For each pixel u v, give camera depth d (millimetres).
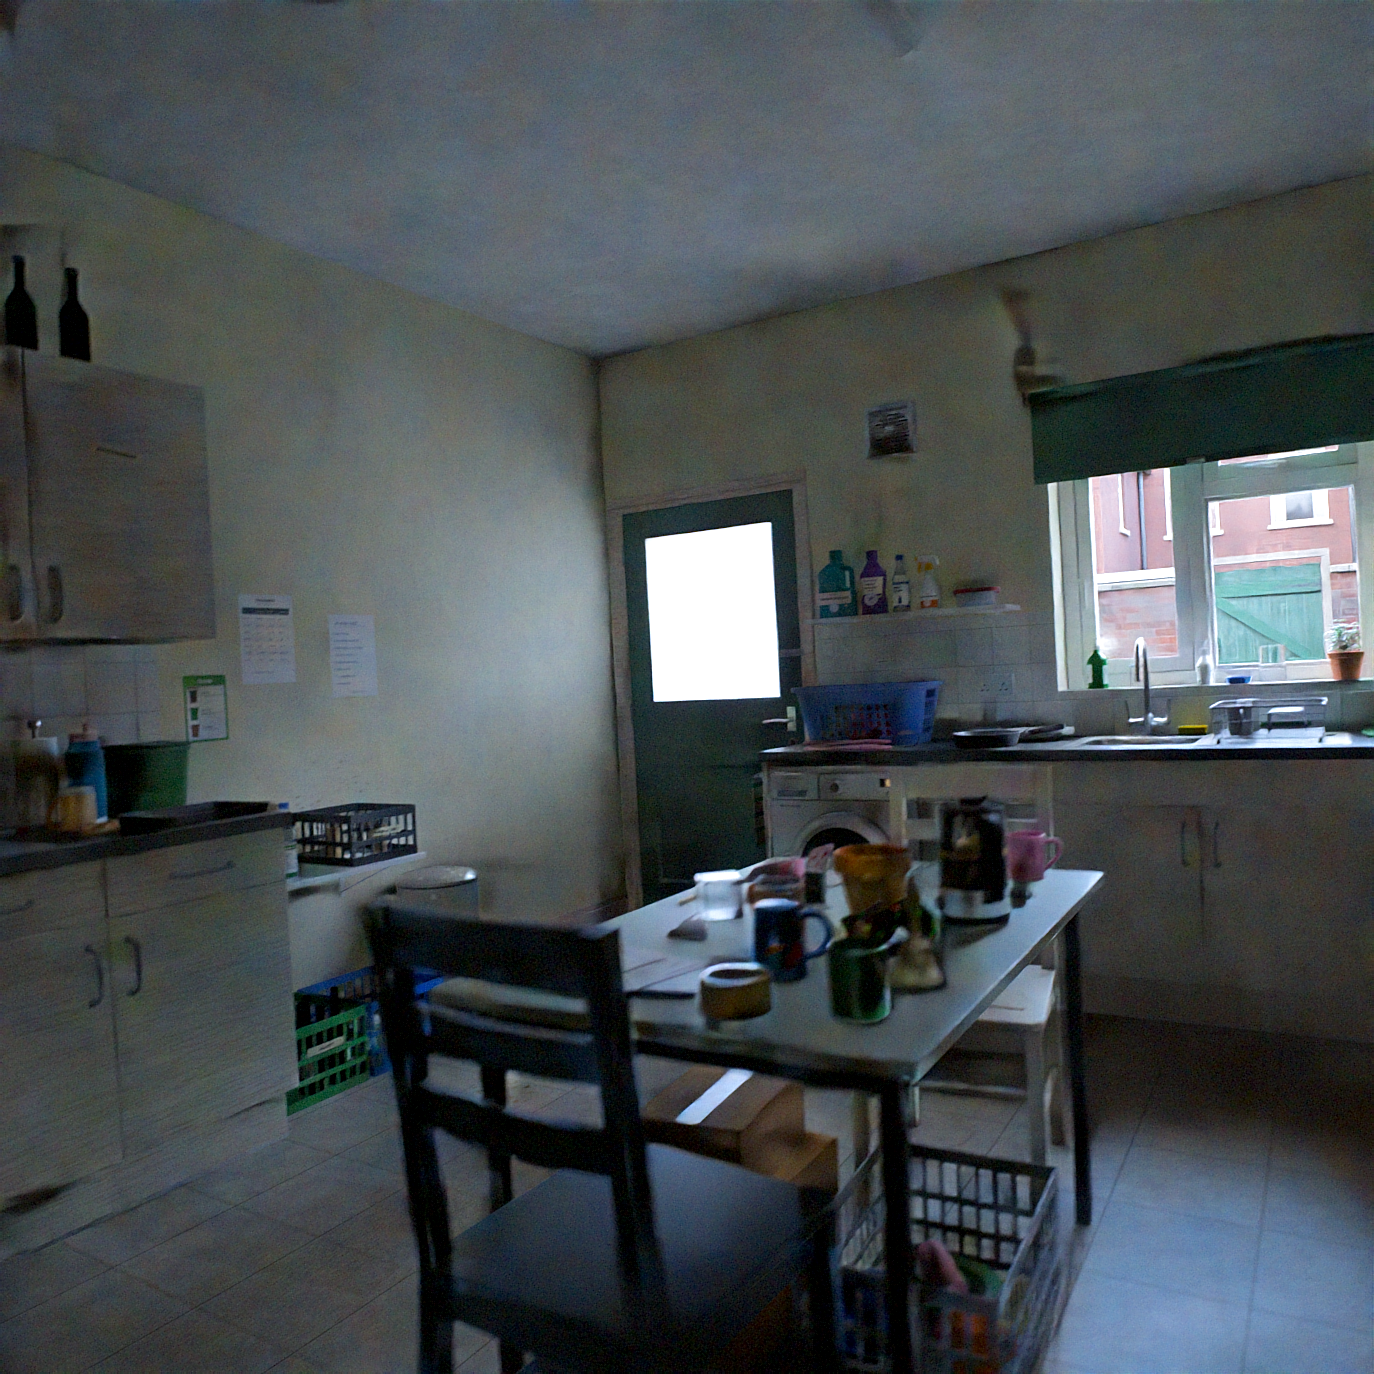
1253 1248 2088
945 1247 2109
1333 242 3539
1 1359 1926
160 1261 2259
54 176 2948
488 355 4495
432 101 2787
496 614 4474
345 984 3663
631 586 5119
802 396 4605
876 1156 2120
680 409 4936
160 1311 2069
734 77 2753
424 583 4125
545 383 4818
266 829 2782
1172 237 3804
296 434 3634
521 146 3053
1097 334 3954
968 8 2501
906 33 2510
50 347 2926
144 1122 2480
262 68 2588
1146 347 3865
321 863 3459
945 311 4258
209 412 3349
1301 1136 2557
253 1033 2744
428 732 4111
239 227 3466
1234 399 3704
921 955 1531
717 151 3146
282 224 3467
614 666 5187
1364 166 3424
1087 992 3563
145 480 2811
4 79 2553
